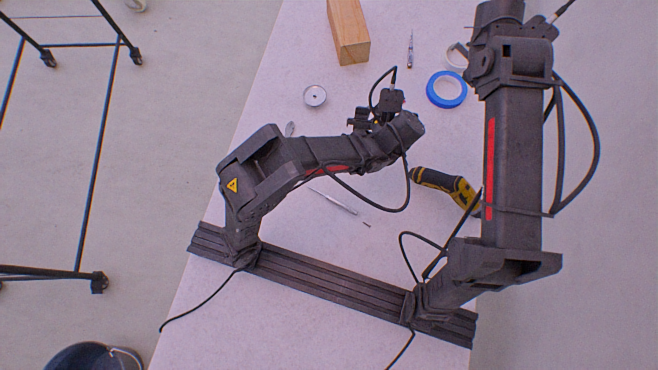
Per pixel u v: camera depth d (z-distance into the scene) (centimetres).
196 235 83.7
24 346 150.4
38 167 175.7
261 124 97.4
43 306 155.4
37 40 199.6
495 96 41.1
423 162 94.1
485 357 94.8
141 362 147.0
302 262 82.5
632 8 69.2
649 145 57.3
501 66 39.5
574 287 67.0
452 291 51.6
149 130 182.4
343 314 82.1
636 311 52.6
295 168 44.2
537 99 39.6
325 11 109.7
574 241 70.1
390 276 84.9
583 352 61.0
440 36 107.0
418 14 109.5
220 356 79.3
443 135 96.6
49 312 154.6
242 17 205.3
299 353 79.5
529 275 39.9
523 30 44.8
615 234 60.1
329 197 89.7
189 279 84.5
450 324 77.8
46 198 170.8
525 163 38.9
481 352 97.7
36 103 187.0
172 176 174.6
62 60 195.5
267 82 101.6
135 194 171.6
